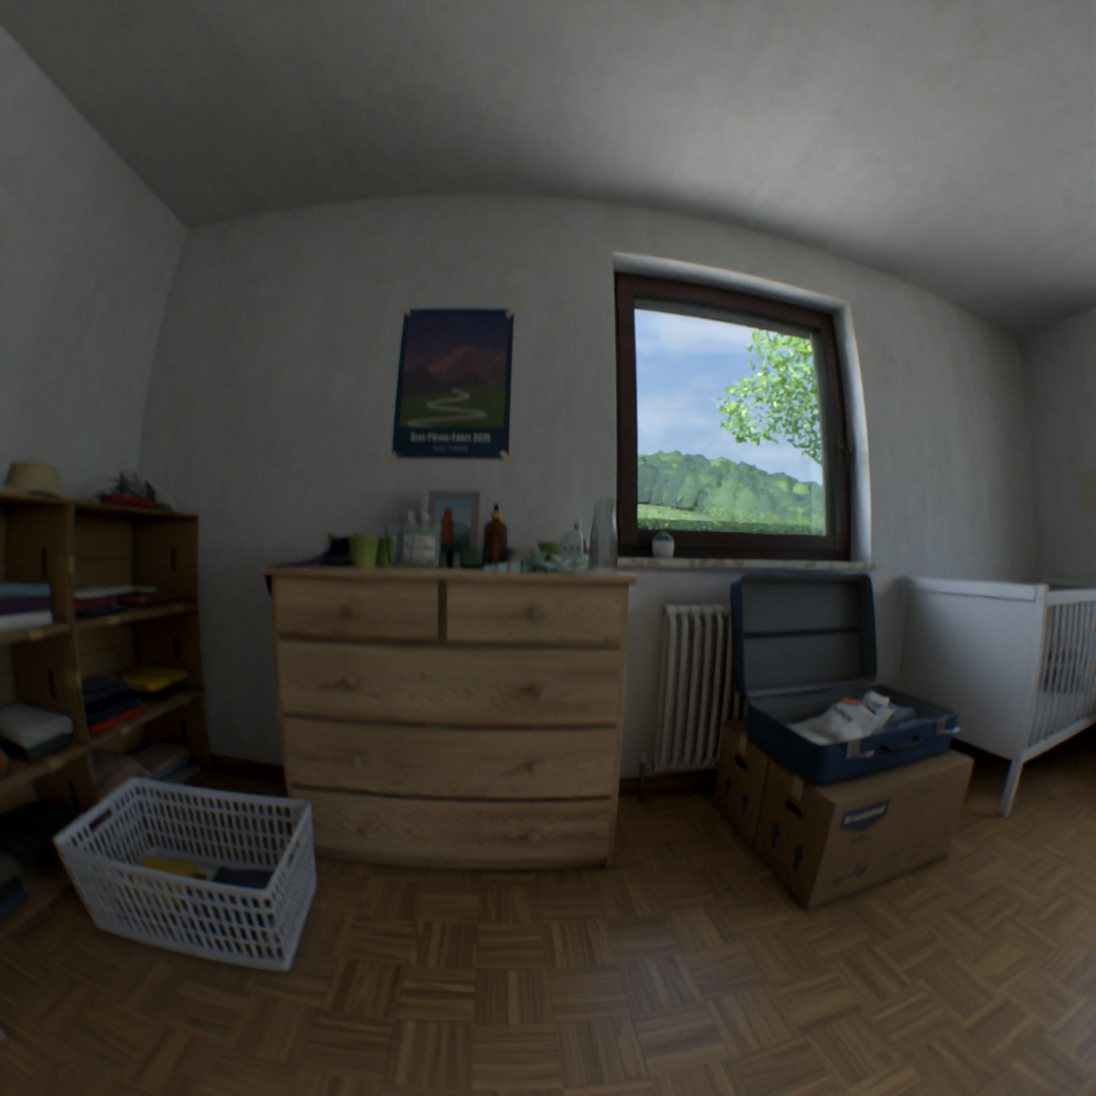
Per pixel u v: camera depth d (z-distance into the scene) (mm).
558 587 1173
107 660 1300
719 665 1564
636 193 1584
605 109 1143
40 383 919
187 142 1007
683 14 722
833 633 1571
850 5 528
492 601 1160
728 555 1846
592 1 714
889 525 1770
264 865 988
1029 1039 250
